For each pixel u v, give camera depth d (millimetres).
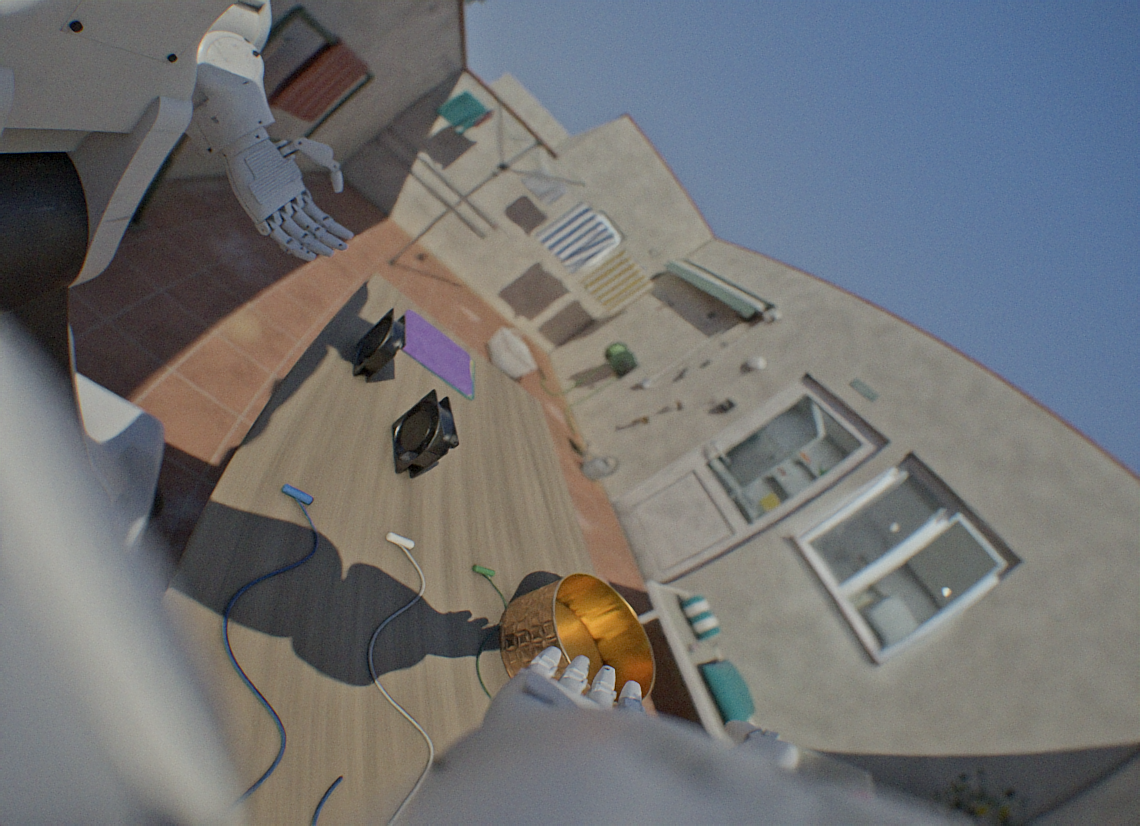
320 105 1313
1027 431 1323
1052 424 1204
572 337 5563
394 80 2220
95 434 322
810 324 3070
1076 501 913
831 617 1605
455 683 266
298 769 114
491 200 4145
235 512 226
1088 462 936
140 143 123
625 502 3230
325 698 172
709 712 1202
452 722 226
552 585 404
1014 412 1440
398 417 518
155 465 404
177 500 630
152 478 397
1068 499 956
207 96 159
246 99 187
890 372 2284
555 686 117
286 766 111
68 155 98
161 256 925
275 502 267
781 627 1754
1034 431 1285
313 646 200
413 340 713
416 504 425
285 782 101
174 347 849
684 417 3381
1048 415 1245
